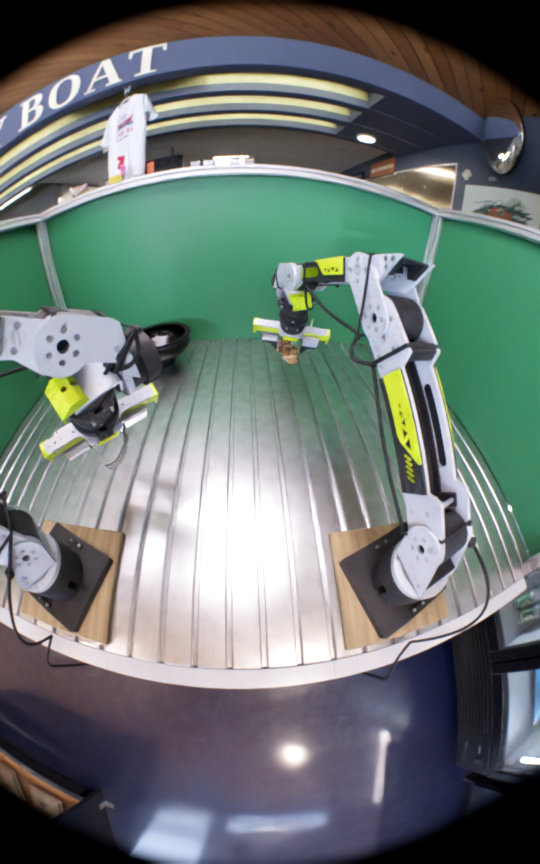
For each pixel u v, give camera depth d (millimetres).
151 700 535
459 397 578
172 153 1616
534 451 316
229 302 740
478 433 507
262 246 604
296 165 2480
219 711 537
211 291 707
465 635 538
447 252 486
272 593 312
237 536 373
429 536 201
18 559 173
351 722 472
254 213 524
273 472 460
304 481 447
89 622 242
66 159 908
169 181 422
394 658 227
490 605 245
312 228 557
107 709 454
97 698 480
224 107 727
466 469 461
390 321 214
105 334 179
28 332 124
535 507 297
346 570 310
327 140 1359
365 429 544
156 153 1532
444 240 477
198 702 559
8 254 336
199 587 314
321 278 304
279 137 1440
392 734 383
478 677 357
